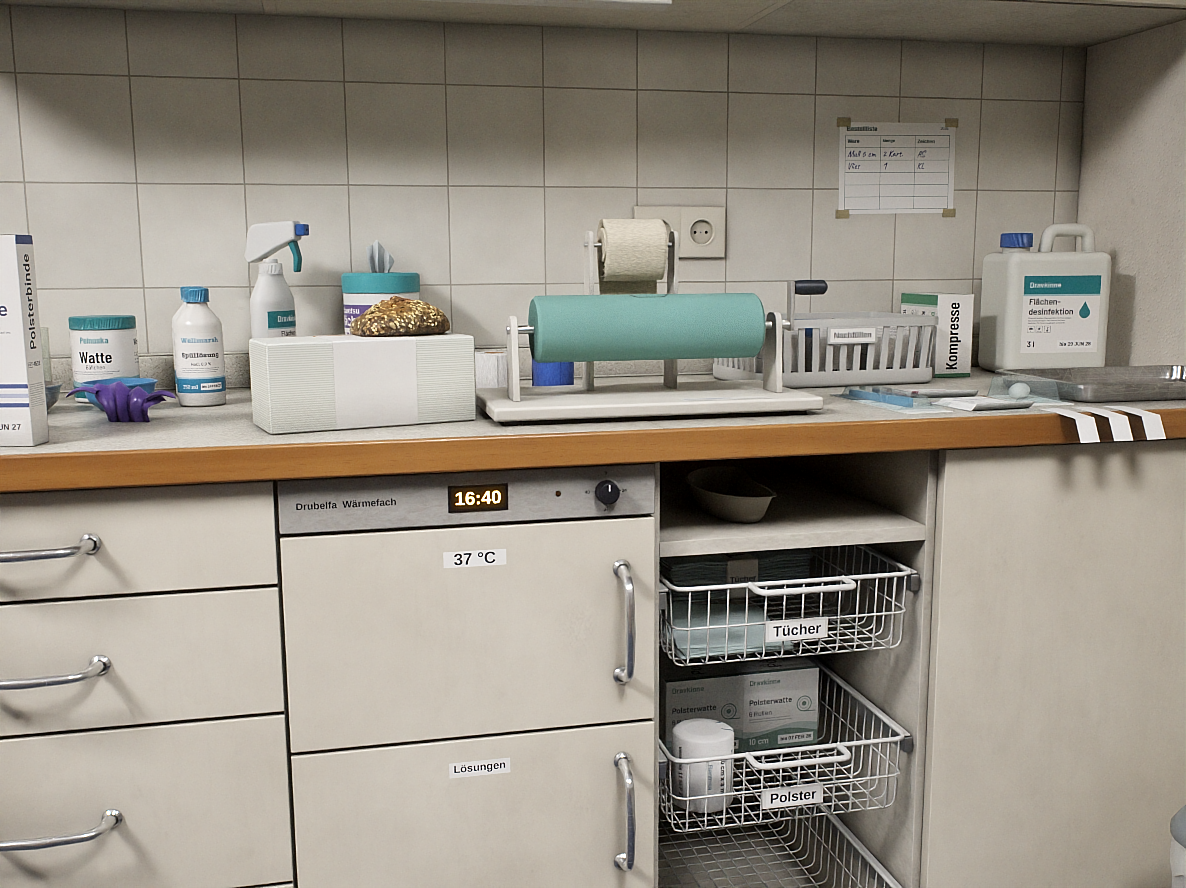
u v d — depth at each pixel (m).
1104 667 1.486
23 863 1.218
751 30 1.800
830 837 1.695
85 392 1.451
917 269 1.958
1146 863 1.551
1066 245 2.014
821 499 1.578
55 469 1.143
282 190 1.710
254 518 1.216
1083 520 1.444
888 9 1.655
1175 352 1.792
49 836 1.183
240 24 1.661
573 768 1.342
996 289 1.852
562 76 1.775
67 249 1.657
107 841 1.234
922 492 1.424
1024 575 1.438
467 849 1.328
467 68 1.741
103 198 1.657
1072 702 1.484
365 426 1.293
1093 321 1.823
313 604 1.244
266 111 1.688
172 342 1.709
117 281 1.678
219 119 1.675
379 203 1.744
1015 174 1.971
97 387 1.361
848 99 1.883
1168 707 1.519
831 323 1.661
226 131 1.680
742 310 1.388
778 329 1.420
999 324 1.844
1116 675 1.492
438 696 1.292
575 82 1.781
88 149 1.643
